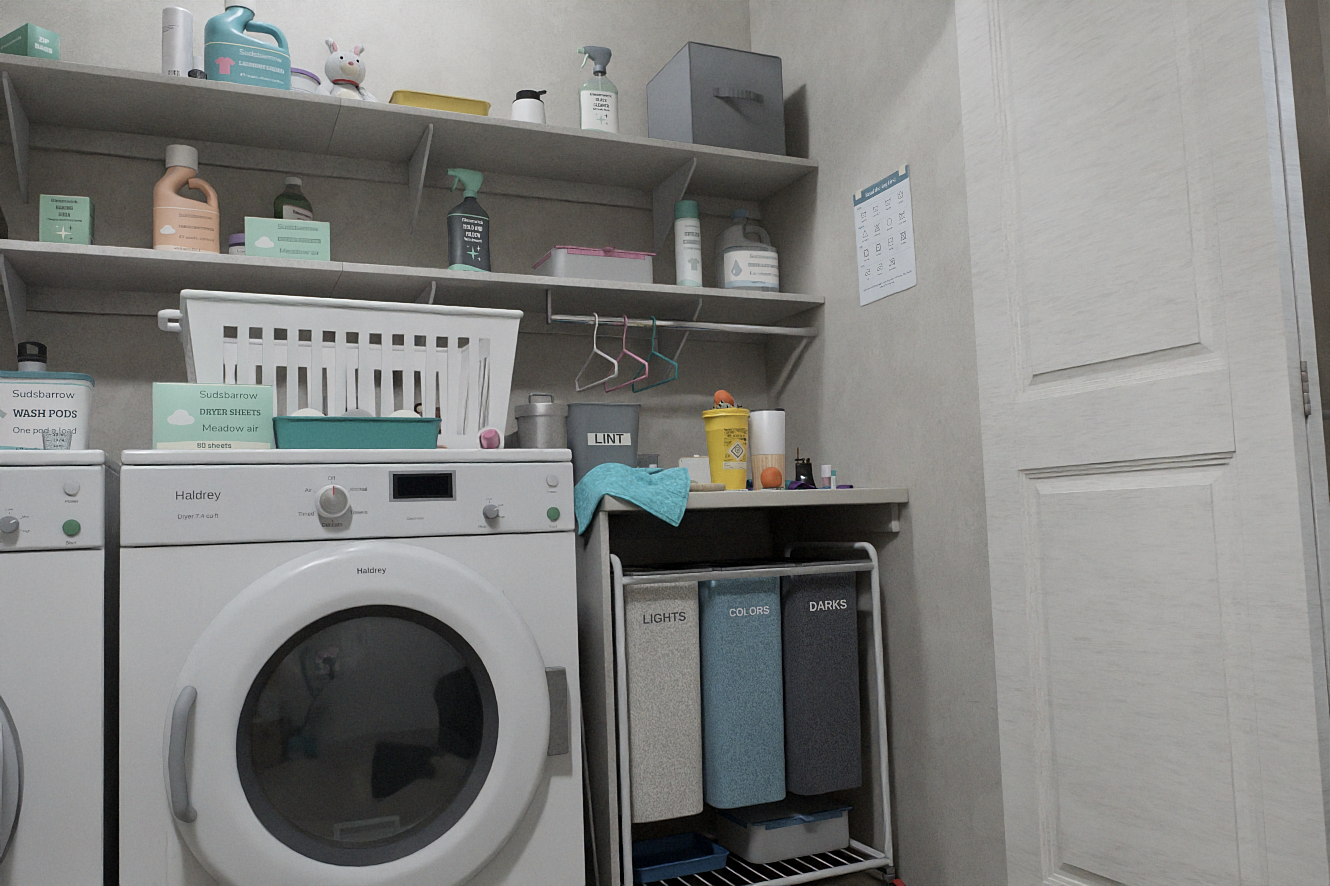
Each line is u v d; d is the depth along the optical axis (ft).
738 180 8.930
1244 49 4.689
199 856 4.662
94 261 6.518
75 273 6.787
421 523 5.282
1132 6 5.248
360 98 7.604
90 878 4.565
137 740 4.688
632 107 9.169
